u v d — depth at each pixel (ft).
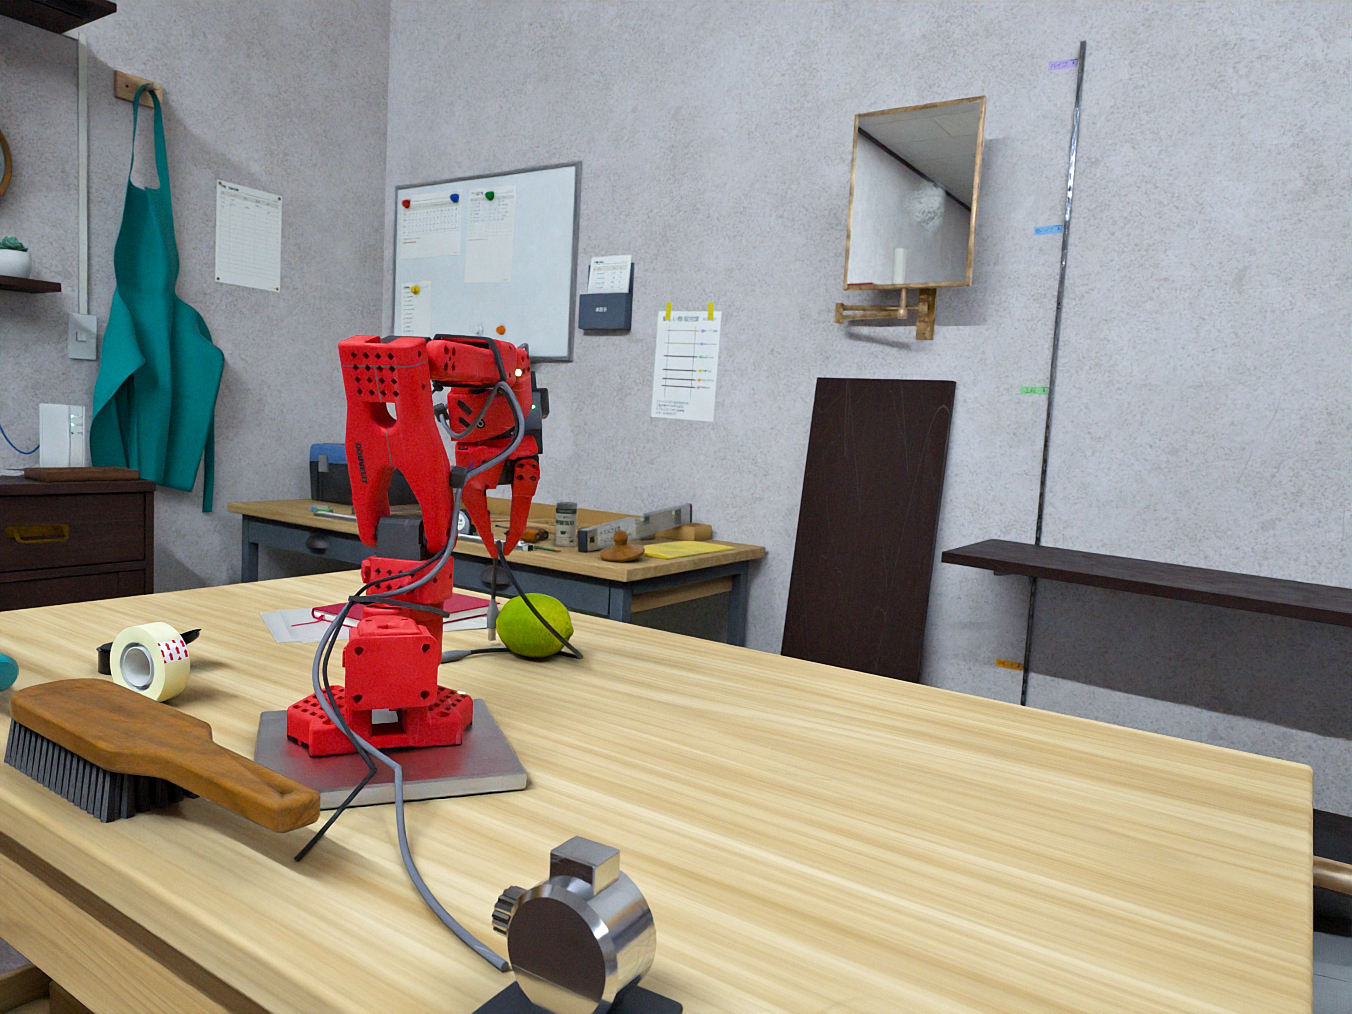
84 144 8.064
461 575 7.489
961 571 7.199
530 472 2.459
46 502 6.841
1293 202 5.916
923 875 1.507
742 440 8.226
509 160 9.609
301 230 9.871
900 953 1.277
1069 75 6.612
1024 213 6.823
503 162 9.657
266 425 9.757
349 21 10.100
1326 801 5.962
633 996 1.122
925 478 7.141
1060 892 1.476
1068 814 1.788
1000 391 6.975
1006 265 6.910
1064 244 6.681
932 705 2.460
